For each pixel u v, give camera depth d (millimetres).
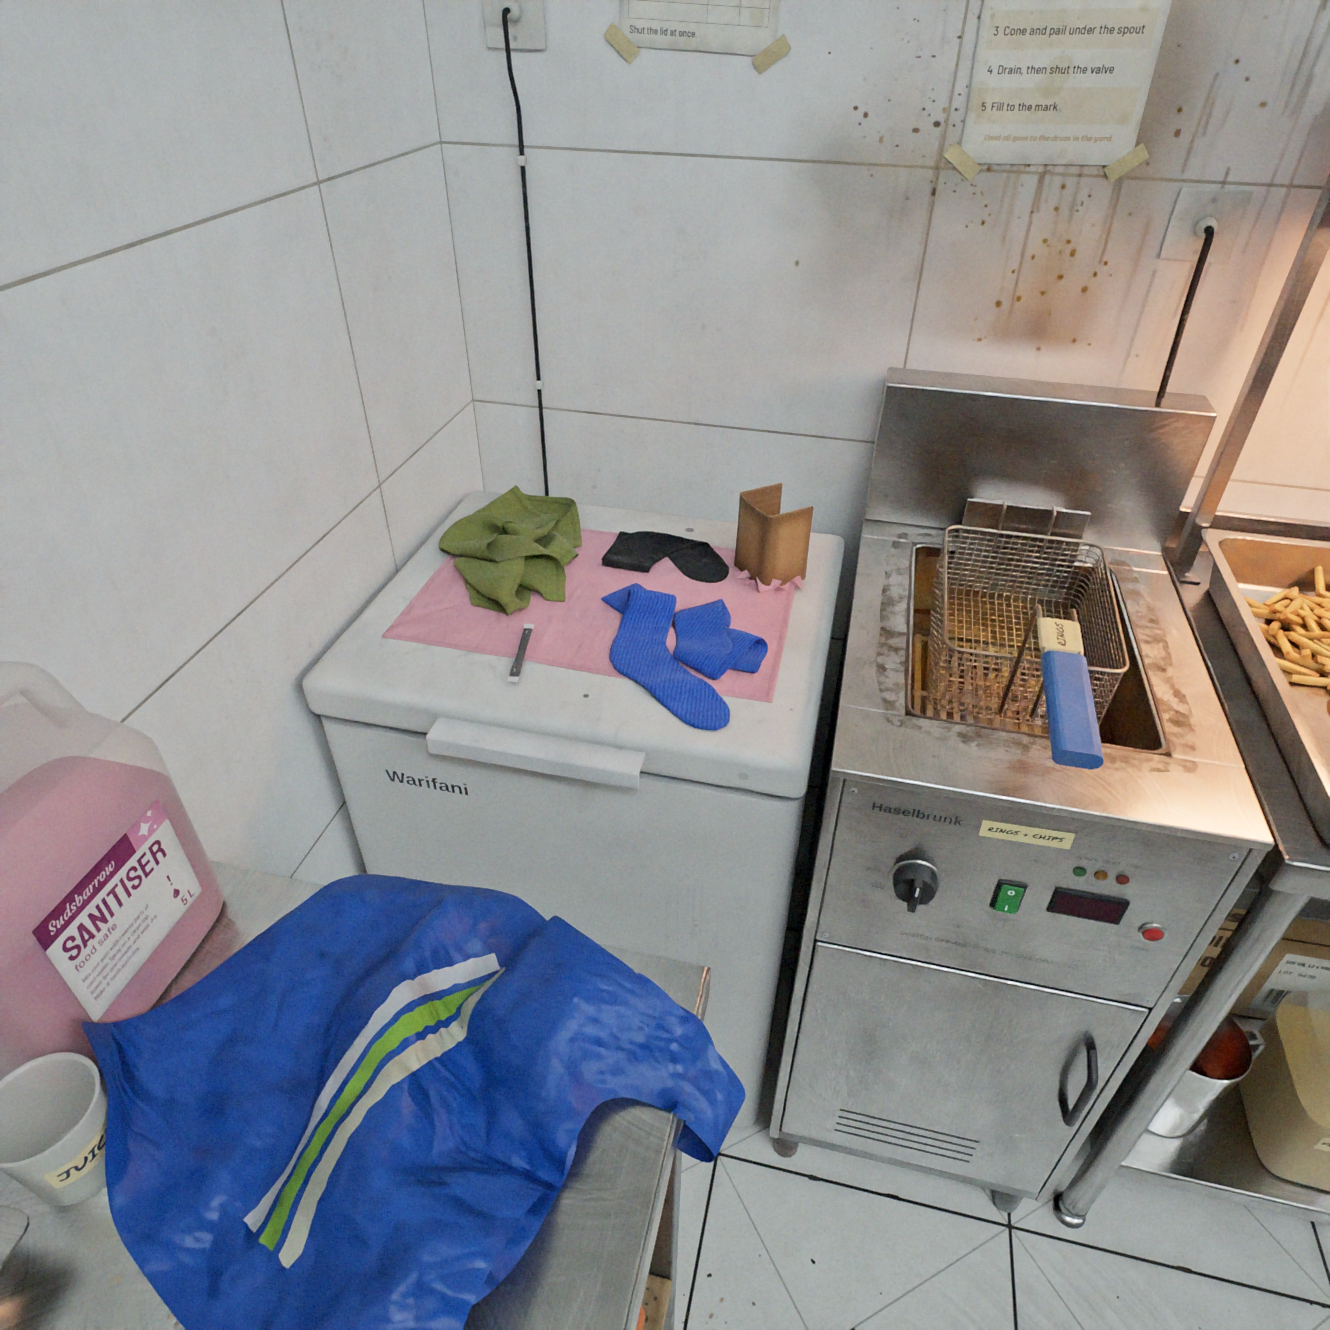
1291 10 924
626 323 1278
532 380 1363
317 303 984
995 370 1200
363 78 1005
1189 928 898
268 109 864
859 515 1371
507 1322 514
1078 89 1000
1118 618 1020
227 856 975
